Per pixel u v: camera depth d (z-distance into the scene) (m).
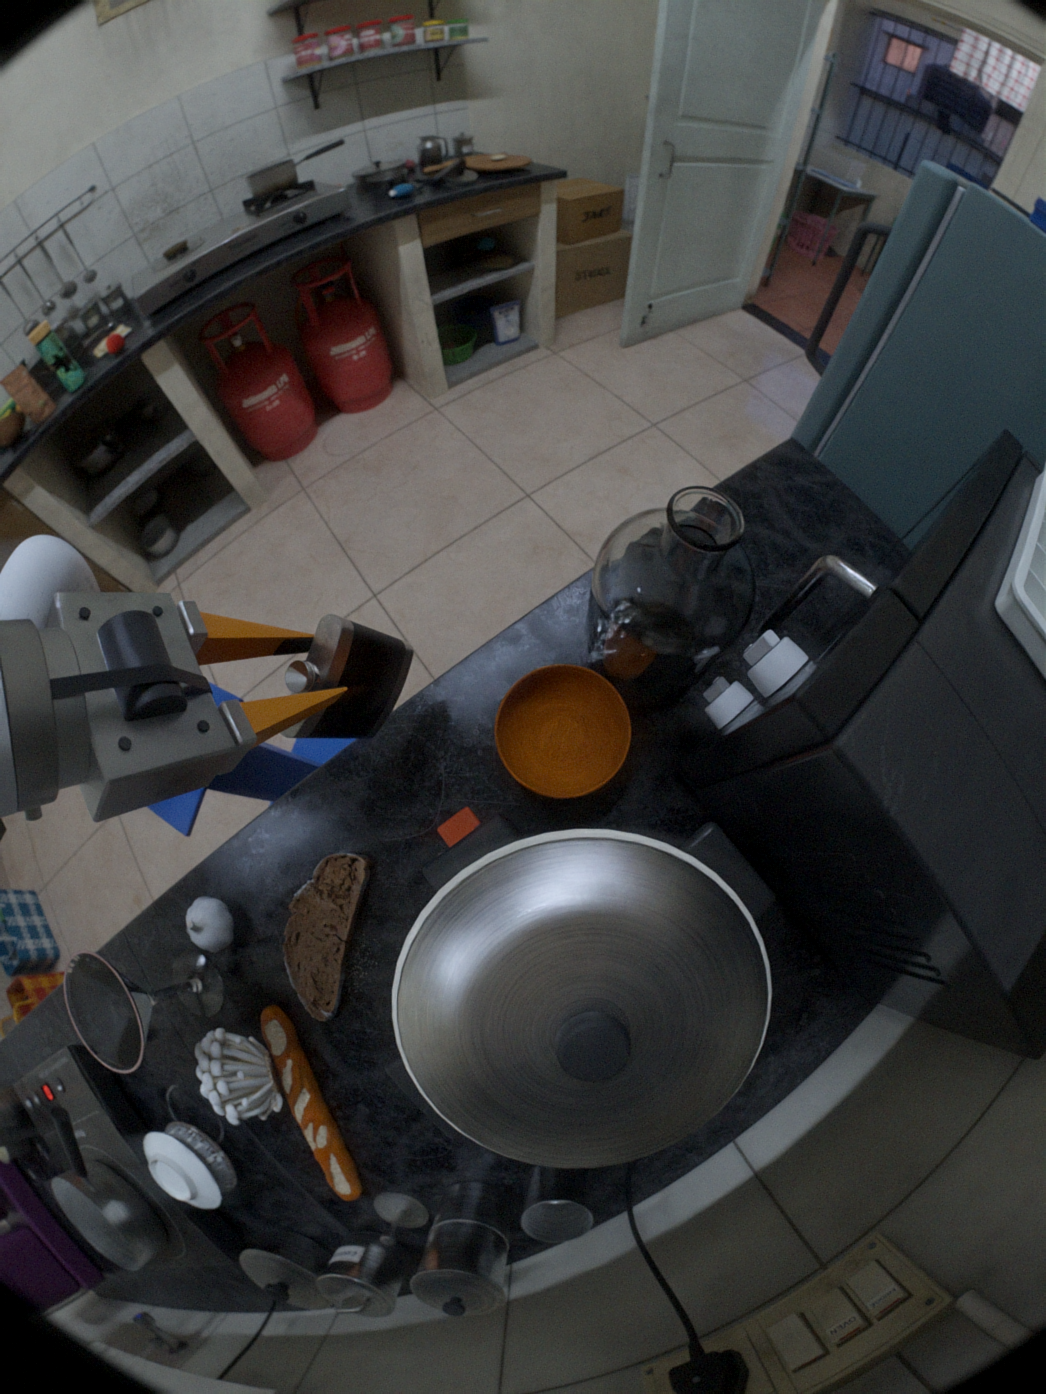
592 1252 0.252
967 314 0.320
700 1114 0.215
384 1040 0.371
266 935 0.400
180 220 0.824
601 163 1.553
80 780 0.136
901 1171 0.165
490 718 0.478
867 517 0.572
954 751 0.207
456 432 1.687
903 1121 0.211
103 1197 0.150
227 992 0.374
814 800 0.254
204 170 0.719
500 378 1.796
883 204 1.927
